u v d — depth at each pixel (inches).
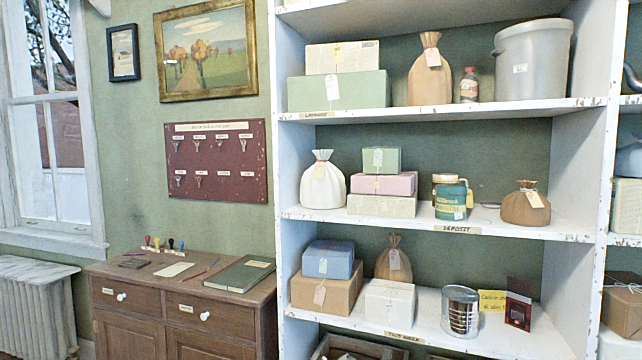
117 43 61.94
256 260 52.46
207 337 45.01
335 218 36.04
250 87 52.61
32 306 69.64
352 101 34.93
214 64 54.89
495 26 39.77
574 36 32.74
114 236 69.75
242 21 52.00
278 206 38.41
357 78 34.51
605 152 26.51
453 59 41.88
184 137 58.70
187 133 58.34
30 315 69.71
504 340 33.24
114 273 50.31
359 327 36.49
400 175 36.30
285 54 38.82
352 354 49.55
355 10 35.12
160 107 60.88
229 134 55.05
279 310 40.06
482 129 41.58
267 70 51.83
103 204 69.87
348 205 36.54
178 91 58.37
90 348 76.65
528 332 34.44
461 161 42.92
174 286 45.60
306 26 39.74
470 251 43.79
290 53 40.15
